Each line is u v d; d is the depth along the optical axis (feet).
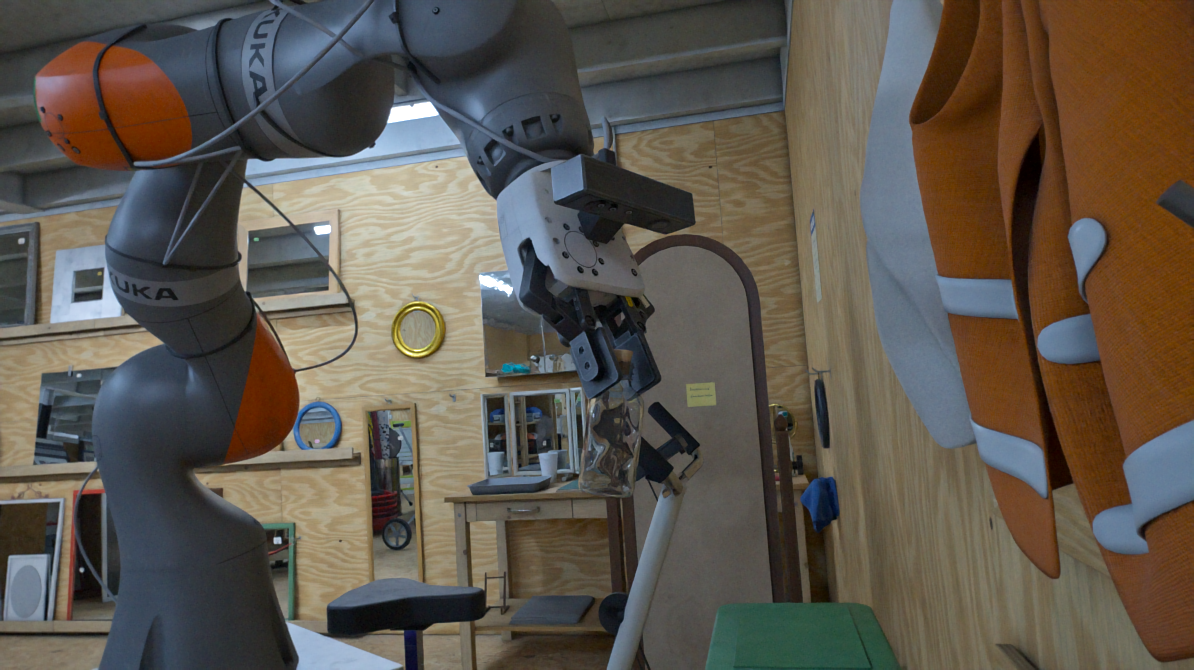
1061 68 1.047
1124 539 1.063
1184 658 0.914
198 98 2.162
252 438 3.221
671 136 12.068
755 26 9.671
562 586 11.934
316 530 12.957
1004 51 1.230
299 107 2.105
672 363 6.472
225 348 2.961
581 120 1.899
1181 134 0.900
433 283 12.804
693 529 6.331
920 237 1.851
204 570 3.006
